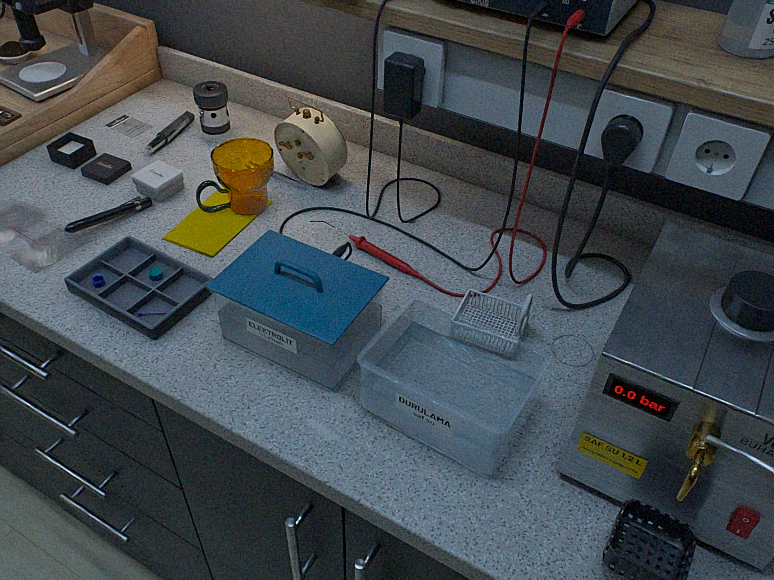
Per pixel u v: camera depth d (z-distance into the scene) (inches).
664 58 28.26
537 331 34.34
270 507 35.03
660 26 30.60
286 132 40.87
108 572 60.81
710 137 27.77
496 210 41.49
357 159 45.13
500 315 34.56
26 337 38.90
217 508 39.34
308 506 31.97
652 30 30.26
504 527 26.74
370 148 35.63
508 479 28.27
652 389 22.81
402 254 38.34
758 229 37.06
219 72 49.15
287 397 31.01
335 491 27.95
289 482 31.95
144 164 44.12
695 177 29.07
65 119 46.76
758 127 26.86
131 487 45.78
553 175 40.13
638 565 23.57
